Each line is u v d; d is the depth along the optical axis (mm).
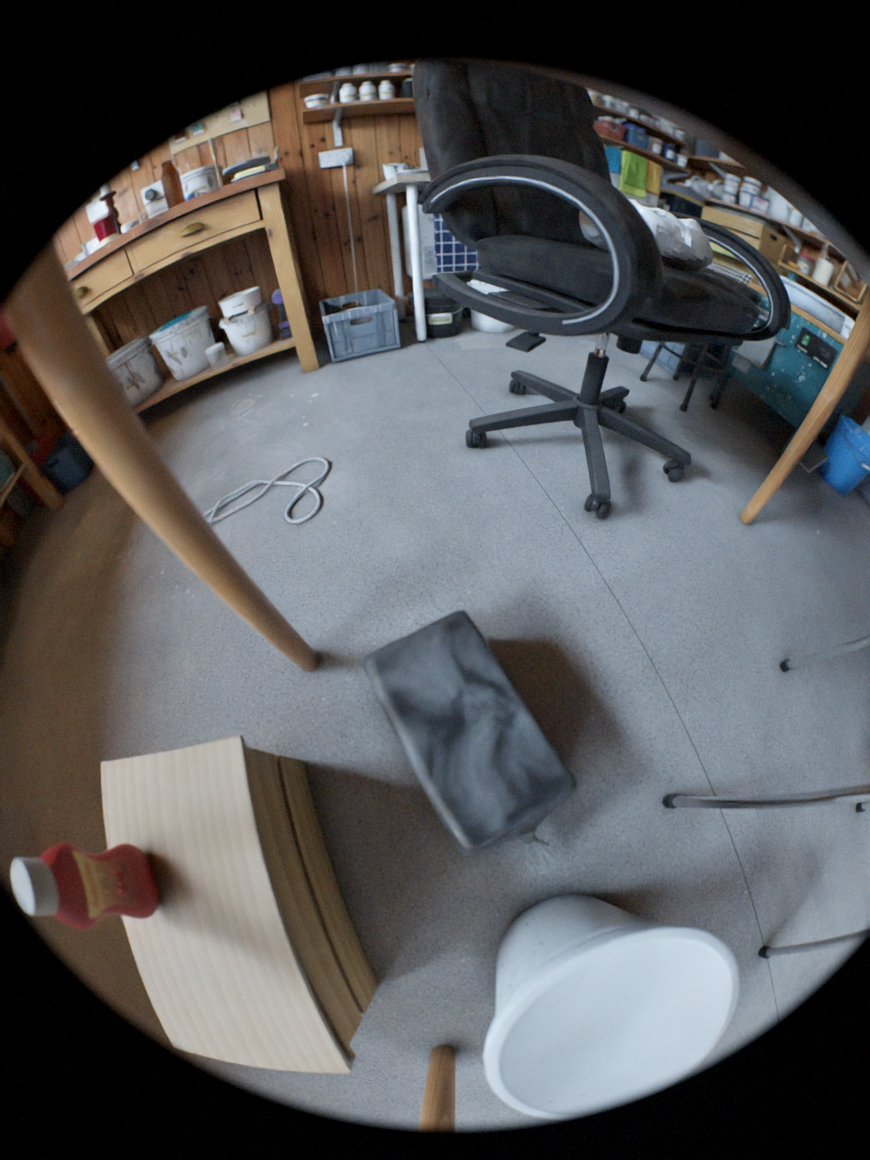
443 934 371
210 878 245
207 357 1103
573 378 1136
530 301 483
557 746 521
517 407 1007
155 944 182
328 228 1036
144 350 935
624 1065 104
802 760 450
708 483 844
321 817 465
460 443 906
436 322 1274
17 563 788
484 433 853
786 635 595
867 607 617
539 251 389
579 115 299
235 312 975
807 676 540
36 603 677
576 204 241
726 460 913
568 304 431
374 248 1202
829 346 538
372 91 394
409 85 385
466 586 675
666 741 511
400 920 383
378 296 1304
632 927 205
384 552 721
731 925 315
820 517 802
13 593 705
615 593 662
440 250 954
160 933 193
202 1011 144
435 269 1234
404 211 1017
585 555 709
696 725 519
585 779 491
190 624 640
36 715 492
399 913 389
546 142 355
